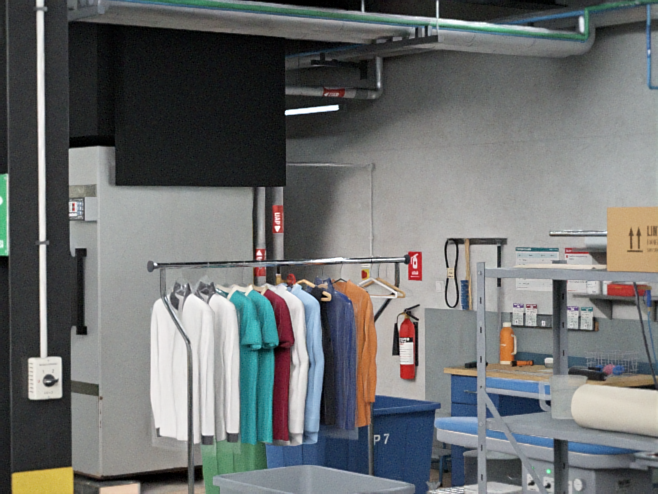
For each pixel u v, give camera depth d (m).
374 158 12.532
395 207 12.338
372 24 9.212
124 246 10.857
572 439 5.149
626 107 10.475
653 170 10.301
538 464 7.070
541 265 5.411
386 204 12.423
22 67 4.816
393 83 12.338
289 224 13.430
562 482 5.732
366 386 7.720
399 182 12.297
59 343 4.895
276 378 7.492
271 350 7.413
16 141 4.805
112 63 10.784
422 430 9.210
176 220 11.106
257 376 7.360
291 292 7.680
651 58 10.302
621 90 10.507
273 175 11.432
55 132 4.884
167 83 10.894
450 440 7.561
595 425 5.166
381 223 12.474
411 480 9.186
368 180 12.594
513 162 11.311
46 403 4.869
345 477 7.094
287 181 13.444
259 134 11.357
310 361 7.549
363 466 8.962
